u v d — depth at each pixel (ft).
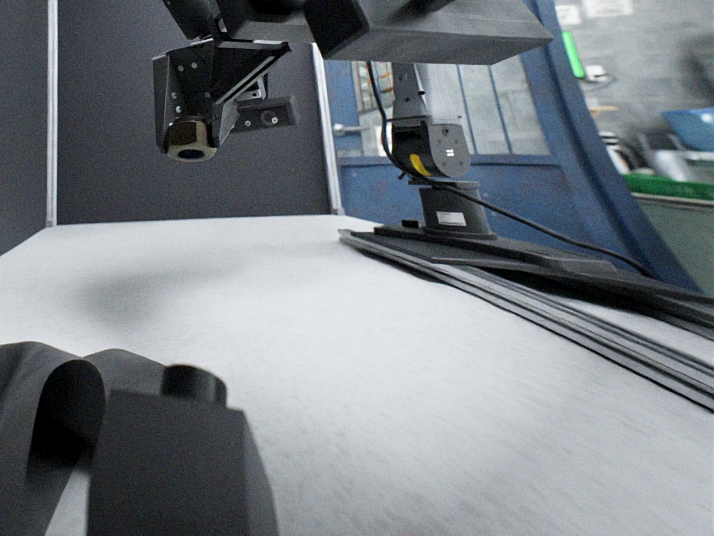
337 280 1.708
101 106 3.954
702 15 14.566
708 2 14.636
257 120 1.716
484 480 0.788
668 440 1.039
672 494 0.905
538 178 6.212
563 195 6.146
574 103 6.406
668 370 1.230
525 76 6.472
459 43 0.693
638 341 1.242
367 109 10.819
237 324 1.274
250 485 0.378
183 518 0.366
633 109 14.038
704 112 13.035
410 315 1.348
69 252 2.486
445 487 0.755
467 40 0.688
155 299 1.539
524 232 6.142
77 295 1.627
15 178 2.808
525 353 1.213
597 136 6.324
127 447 0.401
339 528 0.662
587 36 14.456
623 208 6.121
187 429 0.398
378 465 0.760
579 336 1.330
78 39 4.073
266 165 3.877
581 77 13.842
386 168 6.587
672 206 6.440
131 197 3.803
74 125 3.916
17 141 2.879
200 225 3.384
